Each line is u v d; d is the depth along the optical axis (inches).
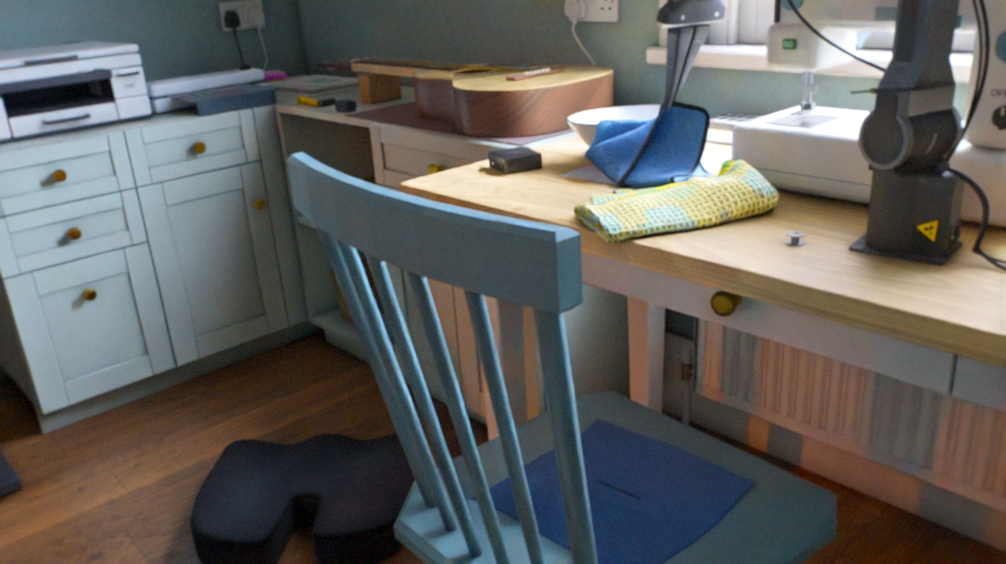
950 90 33.20
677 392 79.28
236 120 87.44
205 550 62.36
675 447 42.81
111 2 95.61
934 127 33.15
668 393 80.18
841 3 40.56
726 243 37.61
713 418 76.90
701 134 46.06
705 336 69.99
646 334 64.45
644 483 40.13
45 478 76.47
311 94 94.93
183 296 87.98
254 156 89.73
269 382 91.74
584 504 28.01
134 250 83.42
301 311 98.15
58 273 79.07
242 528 63.11
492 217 23.71
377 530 61.77
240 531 62.65
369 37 100.73
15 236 76.09
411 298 79.53
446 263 25.07
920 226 34.07
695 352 71.39
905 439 59.15
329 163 94.85
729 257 35.93
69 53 79.33
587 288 69.92
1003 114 35.38
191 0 101.58
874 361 34.92
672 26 43.75
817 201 42.71
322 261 97.22
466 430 30.47
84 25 94.27
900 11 32.22
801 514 37.28
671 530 36.78
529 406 70.28
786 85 63.05
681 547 35.68
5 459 76.98
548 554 35.84
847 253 35.53
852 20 40.46
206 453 78.91
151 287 85.45
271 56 110.16
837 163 41.44
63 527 69.40
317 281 97.39
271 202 92.33
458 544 36.81
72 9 93.07
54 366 80.77
